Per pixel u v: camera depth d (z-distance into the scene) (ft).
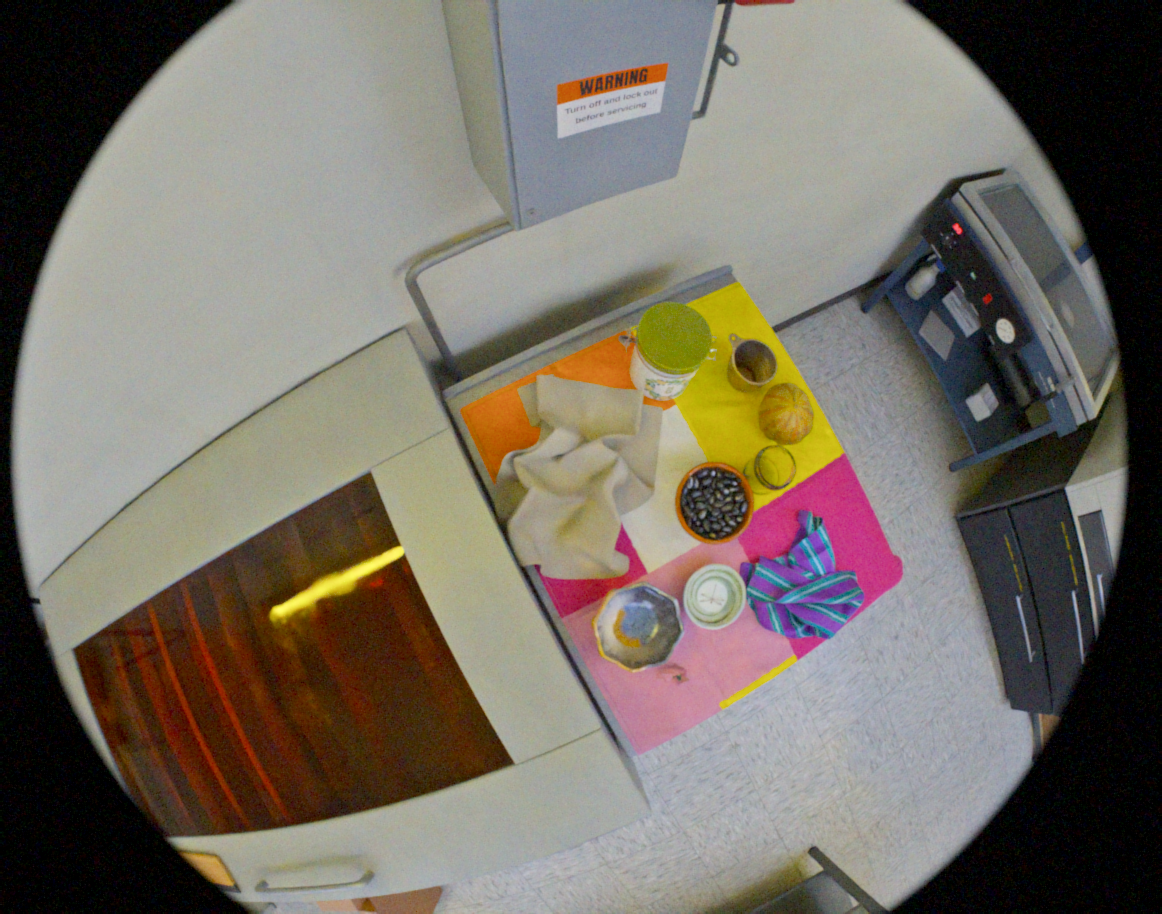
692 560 2.417
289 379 2.239
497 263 2.316
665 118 1.257
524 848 1.763
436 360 2.880
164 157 0.851
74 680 1.790
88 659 1.983
